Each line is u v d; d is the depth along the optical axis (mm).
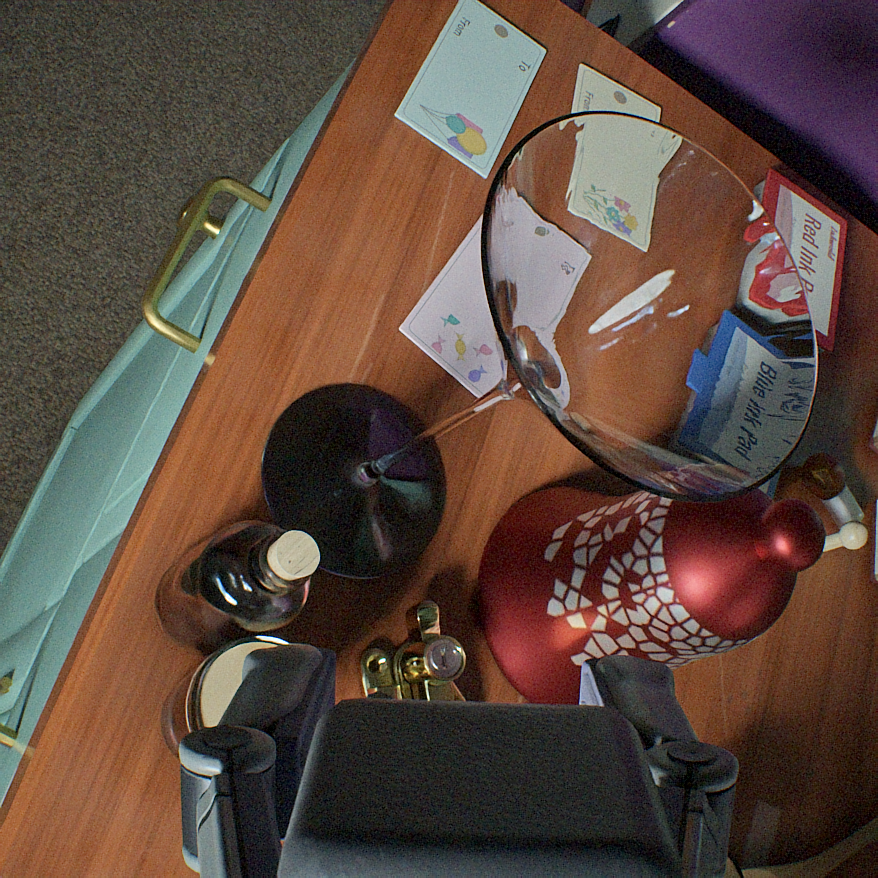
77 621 568
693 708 590
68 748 451
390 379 566
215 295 718
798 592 644
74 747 453
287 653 184
